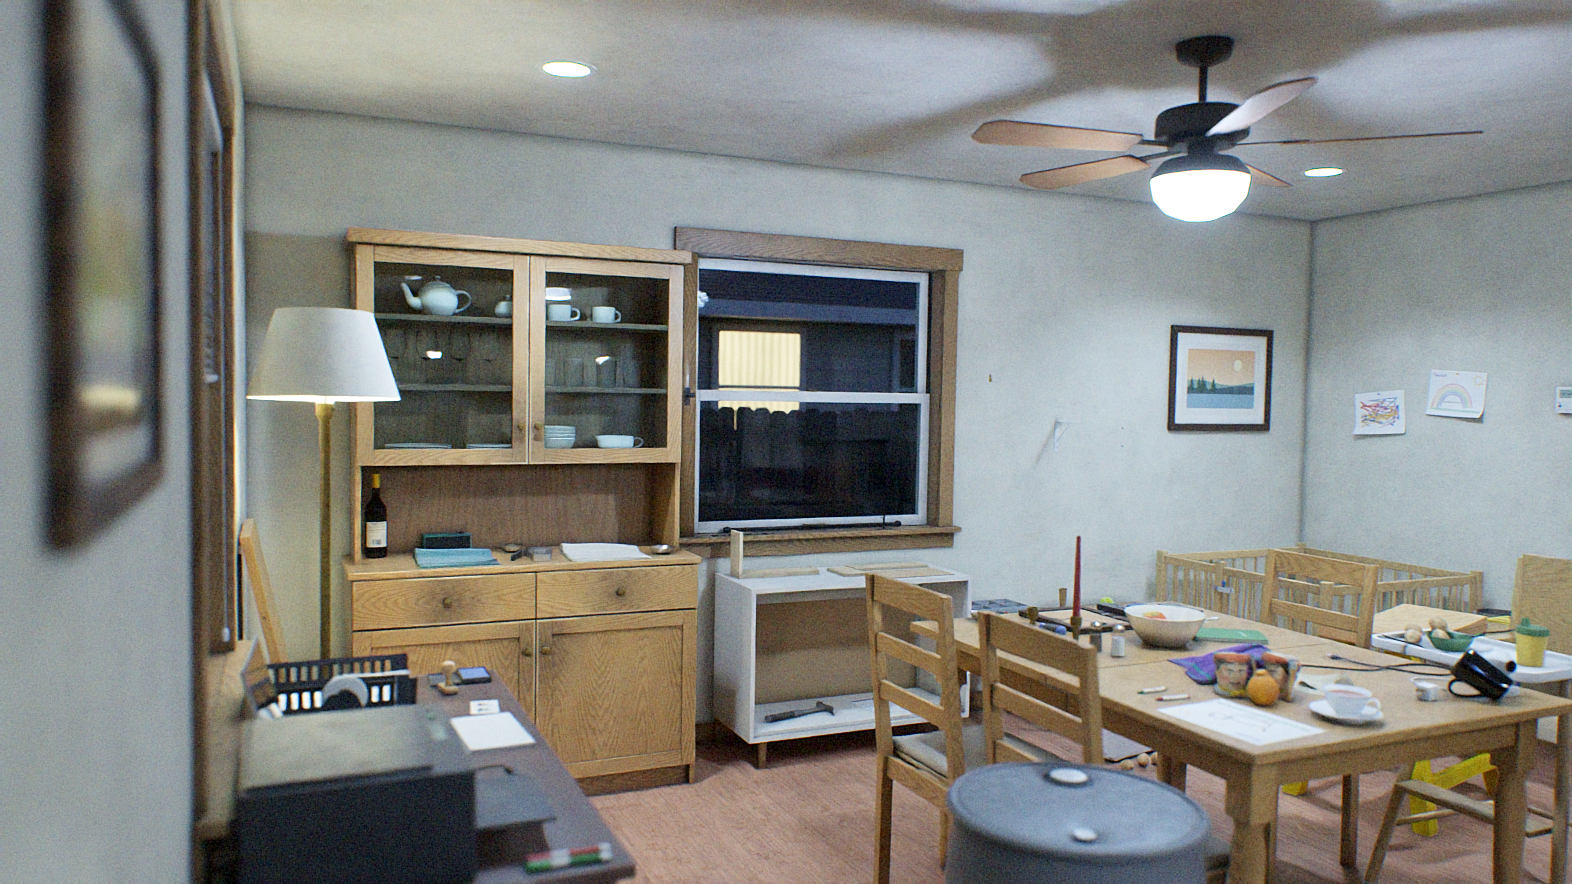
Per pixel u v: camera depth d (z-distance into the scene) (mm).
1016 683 3126
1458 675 2722
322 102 3832
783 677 4809
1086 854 1833
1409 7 2721
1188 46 2991
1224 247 5739
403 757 1685
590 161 4366
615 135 4255
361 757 1681
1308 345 6015
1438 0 2670
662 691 4111
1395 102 3588
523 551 4069
